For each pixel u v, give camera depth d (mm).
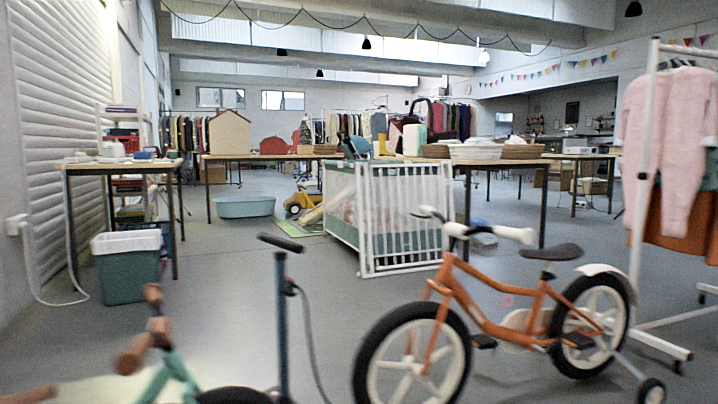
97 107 3264
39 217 2387
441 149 3168
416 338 1133
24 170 2134
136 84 6479
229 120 4376
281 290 1187
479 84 13716
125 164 2309
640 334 1564
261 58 11287
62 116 2928
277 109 16085
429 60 12067
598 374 1469
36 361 1558
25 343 1701
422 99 3914
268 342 1709
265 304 2121
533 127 14870
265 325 1872
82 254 3108
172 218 2460
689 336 1763
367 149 5226
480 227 1055
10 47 2050
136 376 1456
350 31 9007
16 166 2058
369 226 2557
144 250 2110
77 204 3131
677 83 1490
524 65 11822
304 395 1345
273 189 7850
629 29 8948
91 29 3827
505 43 10659
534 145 2968
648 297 2219
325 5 7404
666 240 1668
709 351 1634
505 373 1475
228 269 2727
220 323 1893
